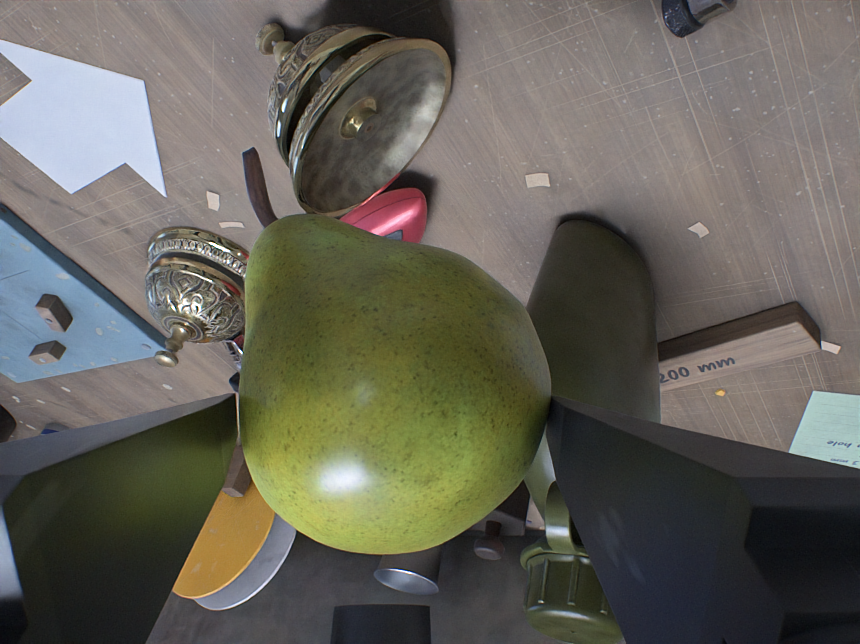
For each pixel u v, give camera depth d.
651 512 0.116
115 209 0.534
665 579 0.113
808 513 0.089
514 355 0.146
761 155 0.376
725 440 0.118
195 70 0.416
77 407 0.843
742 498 0.091
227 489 0.776
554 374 0.355
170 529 0.131
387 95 0.365
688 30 0.314
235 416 0.165
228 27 0.388
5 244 0.582
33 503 0.092
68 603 0.101
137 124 0.458
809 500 0.089
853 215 0.392
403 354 0.136
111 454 0.110
